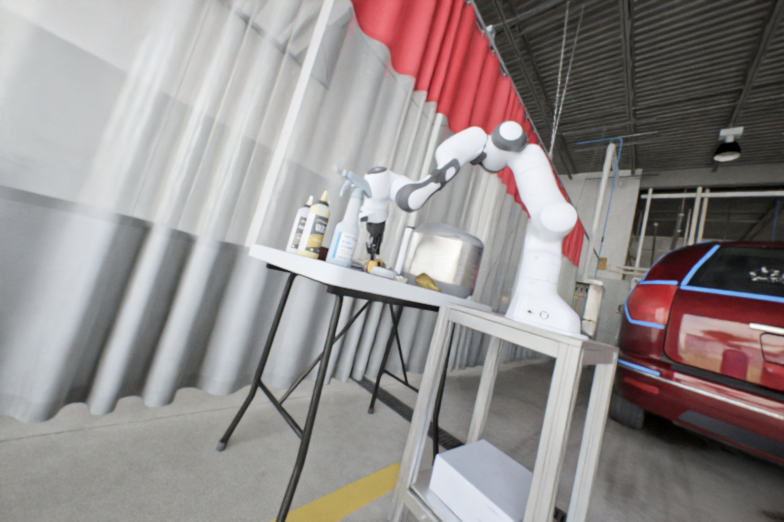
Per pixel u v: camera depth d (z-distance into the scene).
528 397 2.532
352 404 1.520
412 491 0.807
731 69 4.833
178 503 0.730
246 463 0.922
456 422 1.637
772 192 6.640
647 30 4.571
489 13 4.980
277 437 1.090
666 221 11.018
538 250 0.874
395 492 0.830
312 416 0.723
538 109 6.929
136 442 0.889
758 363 1.577
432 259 1.185
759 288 2.888
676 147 7.011
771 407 1.497
